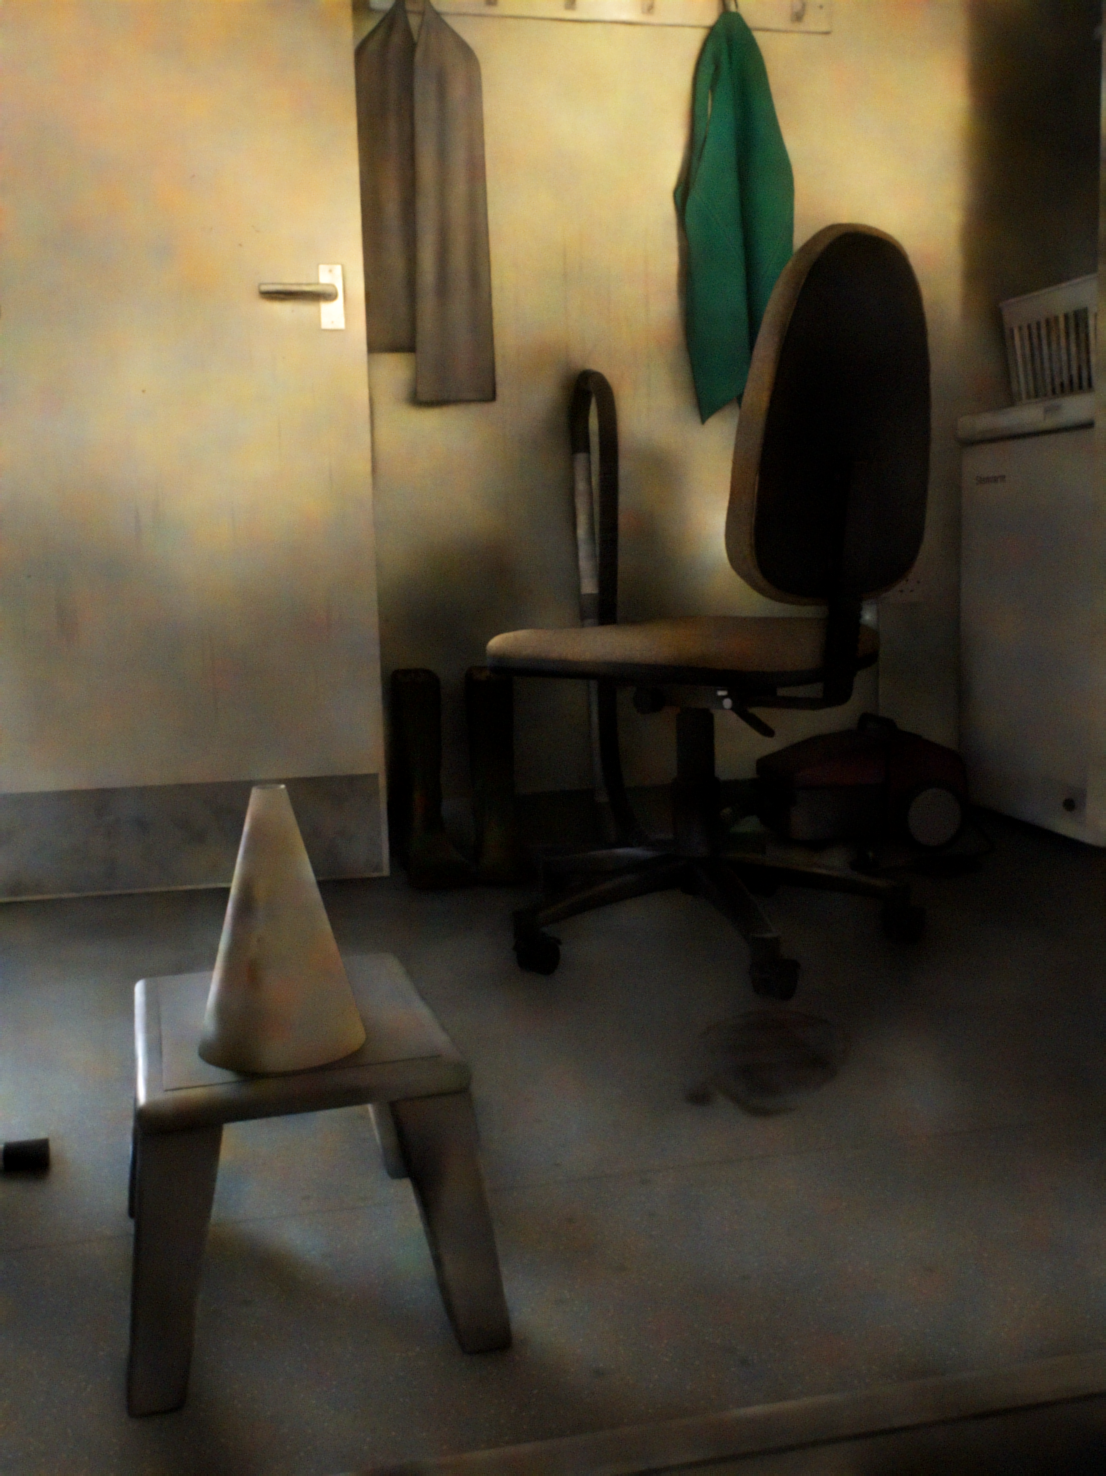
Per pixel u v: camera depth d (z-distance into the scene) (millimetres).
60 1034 1805
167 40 2363
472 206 2626
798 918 2260
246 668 2511
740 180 2726
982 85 2868
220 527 2474
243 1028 1042
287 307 2449
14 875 2482
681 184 2748
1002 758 2825
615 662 1881
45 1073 1668
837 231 1754
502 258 2705
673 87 2735
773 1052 1664
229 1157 1420
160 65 2366
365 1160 1404
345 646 2538
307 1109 1020
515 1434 963
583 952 2104
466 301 2651
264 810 1059
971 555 2900
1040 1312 1095
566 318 2745
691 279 2734
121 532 2445
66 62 2339
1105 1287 1129
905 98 2837
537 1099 1547
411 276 2647
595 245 2740
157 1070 1050
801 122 2797
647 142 2737
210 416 2448
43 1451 959
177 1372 997
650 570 2841
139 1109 990
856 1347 1055
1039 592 2661
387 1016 1154
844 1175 1341
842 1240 1217
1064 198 2935
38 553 2425
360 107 2568
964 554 2928
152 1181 991
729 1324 1091
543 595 2801
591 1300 1131
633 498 2816
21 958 2157
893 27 2814
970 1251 1192
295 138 2418
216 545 2476
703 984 1935
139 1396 990
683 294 2788
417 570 2742
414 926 2277
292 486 2487
